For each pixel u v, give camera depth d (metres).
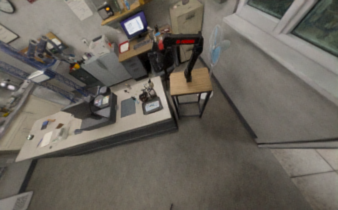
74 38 1.981
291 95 0.783
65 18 1.703
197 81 0.960
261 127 1.178
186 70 0.854
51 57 2.000
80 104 0.769
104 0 1.610
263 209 1.068
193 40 0.600
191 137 1.609
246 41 1.020
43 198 1.867
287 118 0.865
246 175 1.225
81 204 1.623
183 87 0.975
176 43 0.614
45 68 1.722
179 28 1.717
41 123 1.452
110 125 1.061
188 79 0.920
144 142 1.799
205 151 1.464
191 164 1.441
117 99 1.218
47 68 1.865
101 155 1.930
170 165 1.512
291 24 0.672
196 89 0.922
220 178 1.281
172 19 1.898
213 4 1.326
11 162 2.018
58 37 1.915
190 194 1.293
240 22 0.985
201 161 1.422
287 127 0.888
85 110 0.859
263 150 1.285
